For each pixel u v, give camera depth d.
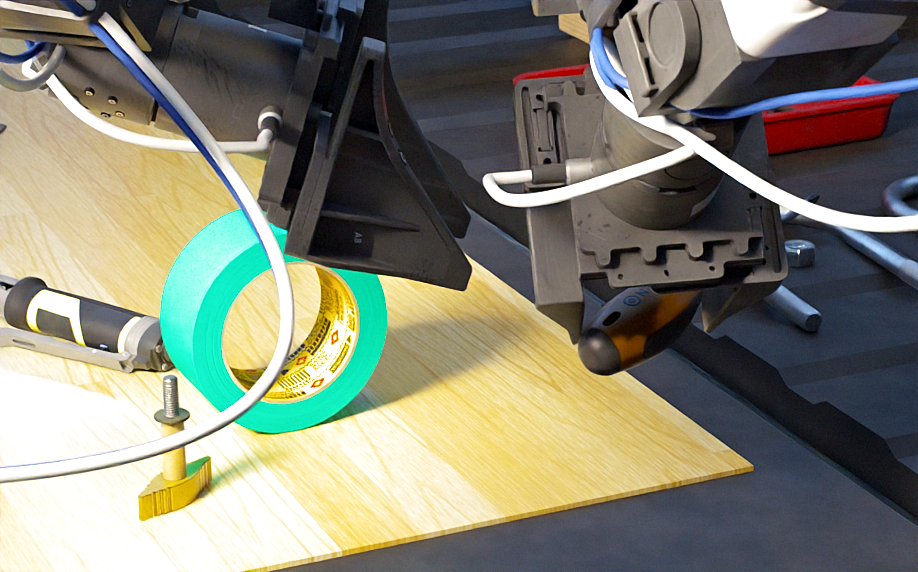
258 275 1.270
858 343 1.432
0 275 1.460
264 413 1.297
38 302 1.427
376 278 1.302
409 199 1.074
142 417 1.329
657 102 0.904
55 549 1.179
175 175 1.734
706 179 0.982
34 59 1.068
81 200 1.683
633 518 1.214
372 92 1.055
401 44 2.089
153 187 1.709
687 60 0.876
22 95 1.932
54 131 1.838
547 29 2.141
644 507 1.226
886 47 0.877
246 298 1.500
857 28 0.850
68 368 1.395
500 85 1.988
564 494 1.233
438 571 1.161
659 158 0.936
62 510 1.219
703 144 0.911
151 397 1.355
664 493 1.241
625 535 1.196
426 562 1.170
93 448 1.290
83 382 1.376
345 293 1.306
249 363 1.401
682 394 1.362
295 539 1.187
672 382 1.378
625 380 1.374
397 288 1.515
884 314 1.476
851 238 1.581
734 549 1.181
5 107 1.900
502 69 2.012
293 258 1.276
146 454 0.852
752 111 0.885
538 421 1.320
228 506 1.223
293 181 1.091
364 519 1.208
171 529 1.198
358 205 1.073
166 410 1.209
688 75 0.883
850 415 1.333
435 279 1.087
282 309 0.908
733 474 1.261
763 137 1.076
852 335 1.444
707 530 1.201
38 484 1.248
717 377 1.464
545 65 2.026
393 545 1.187
